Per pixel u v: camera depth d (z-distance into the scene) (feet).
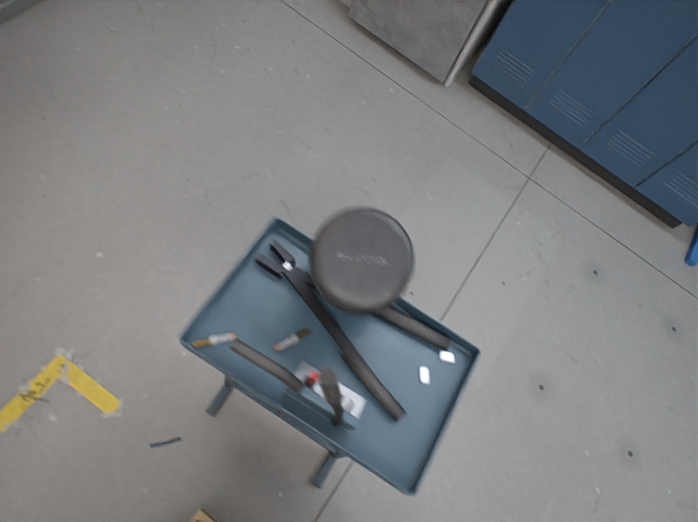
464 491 5.529
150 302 5.576
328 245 2.717
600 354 6.599
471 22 6.708
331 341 3.262
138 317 5.485
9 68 6.318
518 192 7.368
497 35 6.953
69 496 4.713
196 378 5.371
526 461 5.816
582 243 7.261
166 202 6.082
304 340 3.225
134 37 6.928
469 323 6.351
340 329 3.222
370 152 7.055
